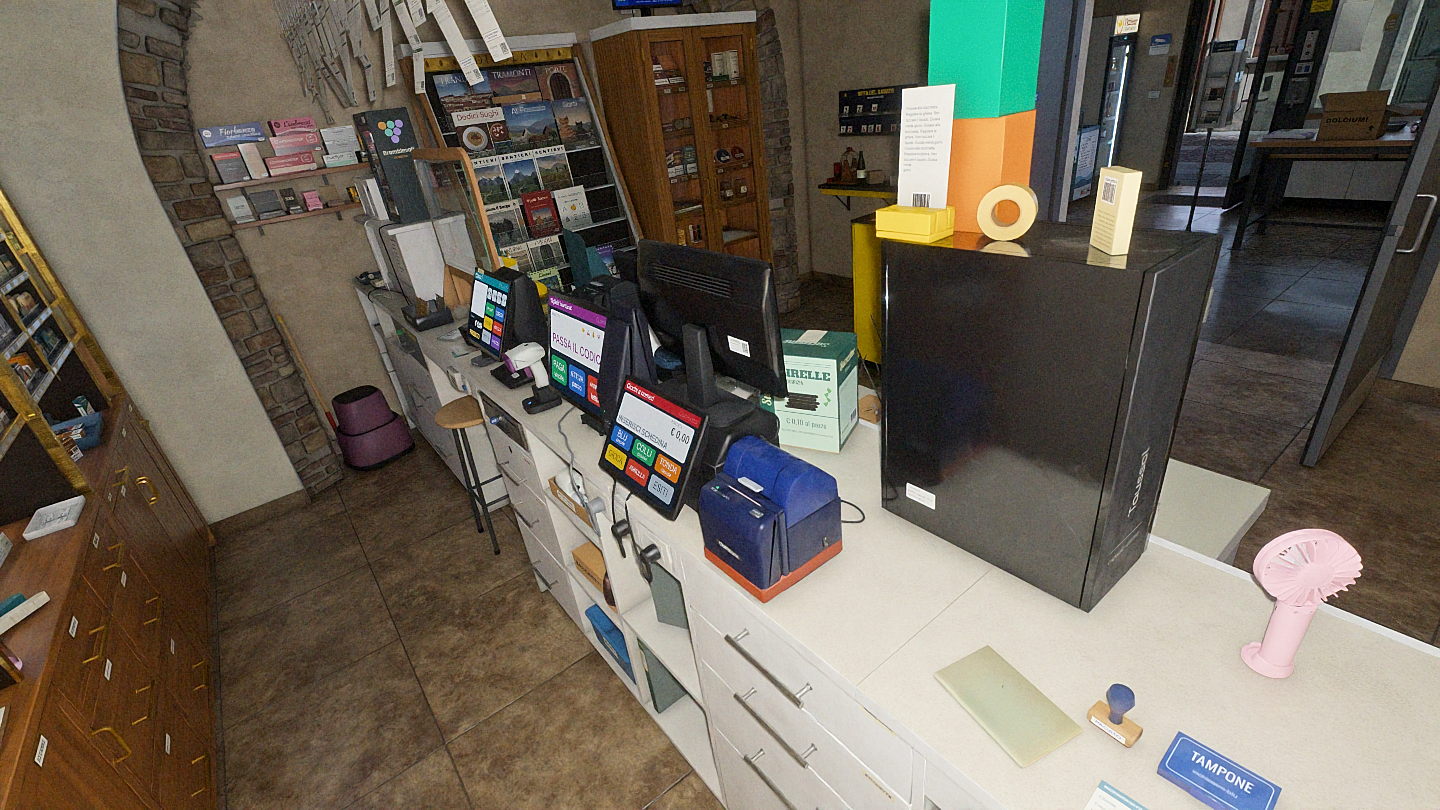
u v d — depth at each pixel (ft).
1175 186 26.092
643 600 5.986
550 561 7.471
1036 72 2.883
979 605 3.262
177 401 9.940
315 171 10.829
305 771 6.651
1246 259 17.251
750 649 3.809
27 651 4.504
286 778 6.604
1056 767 2.489
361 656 8.018
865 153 16.913
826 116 17.483
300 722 7.219
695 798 5.913
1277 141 16.518
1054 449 2.913
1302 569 2.470
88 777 4.300
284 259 11.679
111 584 5.976
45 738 4.018
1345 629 2.885
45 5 7.956
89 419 8.265
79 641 4.979
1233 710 2.609
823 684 3.242
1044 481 3.017
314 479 11.750
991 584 3.381
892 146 16.182
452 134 12.085
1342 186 20.218
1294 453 9.458
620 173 13.658
